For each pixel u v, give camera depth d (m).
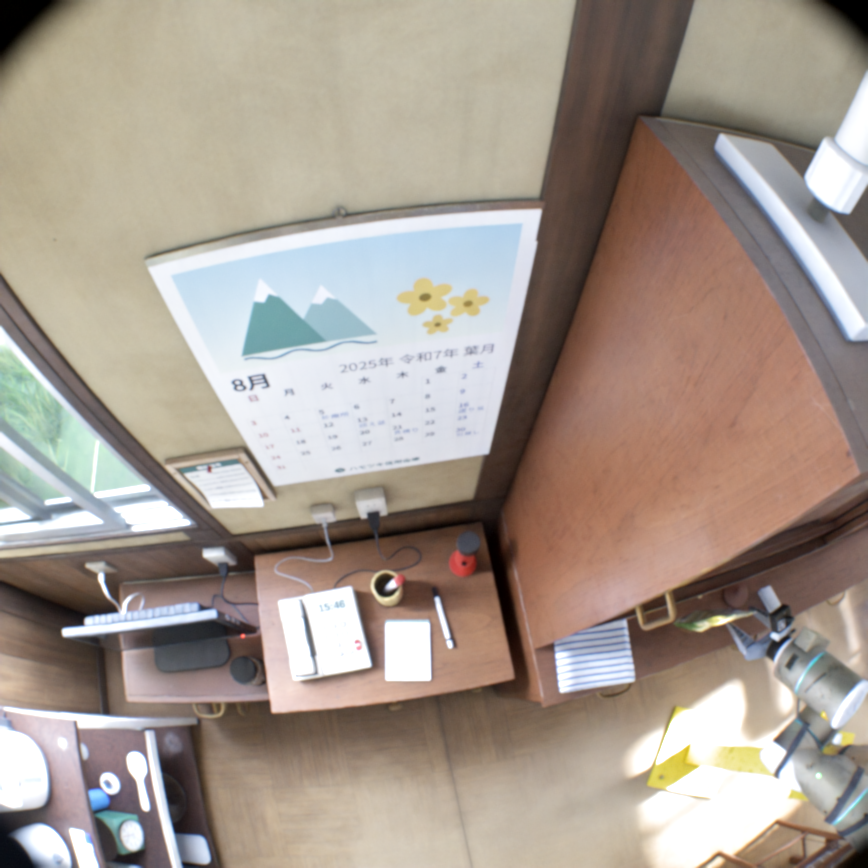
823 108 0.358
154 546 1.121
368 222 0.461
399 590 1.148
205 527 1.069
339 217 0.435
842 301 0.262
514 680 1.391
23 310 0.423
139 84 0.275
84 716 1.317
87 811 0.828
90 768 1.207
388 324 0.602
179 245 0.433
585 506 0.697
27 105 0.242
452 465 1.014
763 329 0.296
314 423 0.766
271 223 0.442
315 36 0.287
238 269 0.476
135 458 0.753
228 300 0.510
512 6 0.286
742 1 0.263
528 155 0.424
